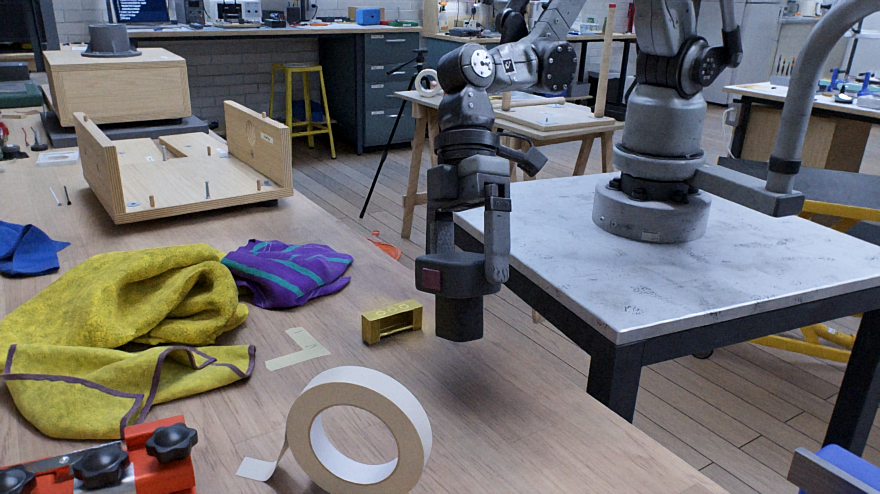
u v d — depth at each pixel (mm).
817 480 337
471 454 491
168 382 556
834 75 3274
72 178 1106
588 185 1022
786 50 7570
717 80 7223
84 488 404
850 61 8261
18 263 762
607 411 545
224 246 850
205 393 553
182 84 1392
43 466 418
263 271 701
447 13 5688
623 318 619
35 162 1190
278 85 5096
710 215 904
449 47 5337
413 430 407
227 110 1131
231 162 1110
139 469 422
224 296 623
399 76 4807
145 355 535
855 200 2007
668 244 799
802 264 752
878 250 799
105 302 596
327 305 706
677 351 642
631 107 801
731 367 2293
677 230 795
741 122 3406
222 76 4847
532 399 558
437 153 562
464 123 559
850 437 843
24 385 516
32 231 782
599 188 851
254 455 483
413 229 3465
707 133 5927
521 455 491
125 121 1358
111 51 1380
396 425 409
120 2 4016
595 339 631
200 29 3984
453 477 468
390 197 3957
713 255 770
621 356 610
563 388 574
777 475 1791
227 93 4908
